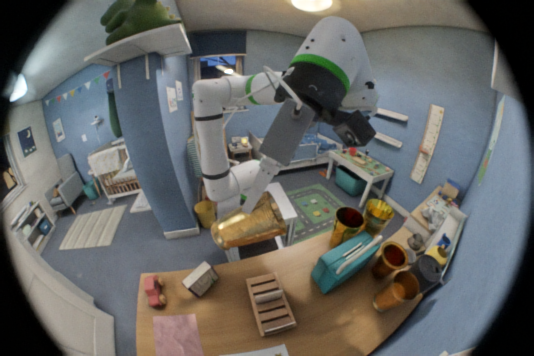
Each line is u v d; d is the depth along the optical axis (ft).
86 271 2.292
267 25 5.078
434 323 0.281
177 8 2.516
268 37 5.964
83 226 3.818
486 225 0.382
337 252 1.037
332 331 0.732
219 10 3.357
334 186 6.950
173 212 3.931
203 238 4.473
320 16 3.763
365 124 0.599
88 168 5.524
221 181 2.014
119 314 1.768
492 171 0.604
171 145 3.330
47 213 2.734
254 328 0.806
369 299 0.895
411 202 4.478
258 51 6.281
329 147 8.304
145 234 4.308
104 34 1.832
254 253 3.266
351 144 0.735
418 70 2.854
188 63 5.547
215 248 4.182
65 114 3.327
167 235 4.193
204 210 5.037
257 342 0.706
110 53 1.125
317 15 3.725
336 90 0.573
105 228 4.104
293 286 1.118
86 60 0.835
